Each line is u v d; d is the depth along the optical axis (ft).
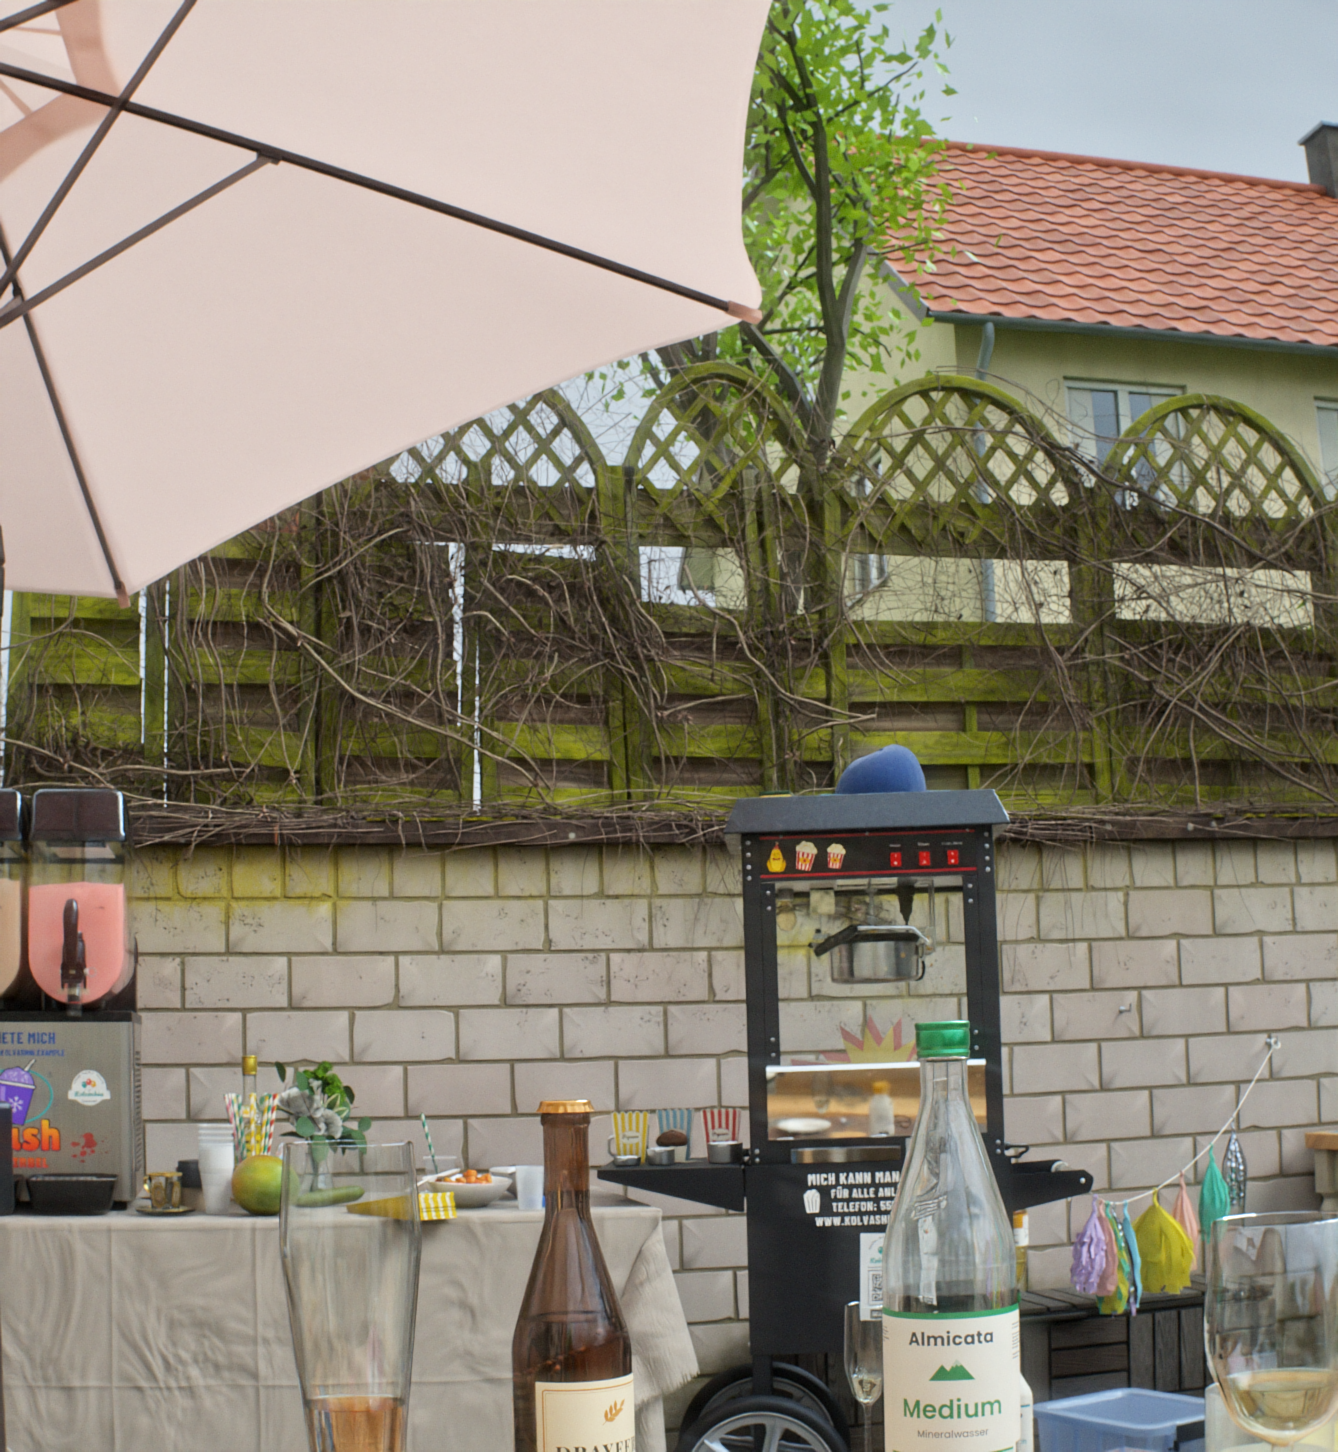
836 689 16.068
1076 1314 14.170
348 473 12.531
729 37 9.226
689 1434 12.070
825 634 16.264
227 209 10.532
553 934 15.064
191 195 10.402
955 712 16.431
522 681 15.524
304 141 10.163
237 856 14.660
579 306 11.604
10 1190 8.012
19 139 9.857
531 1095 14.841
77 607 14.980
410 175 10.491
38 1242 11.463
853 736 16.121
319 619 15.201
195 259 10.821
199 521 12.862
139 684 14.989
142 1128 14.216
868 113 35.007
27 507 12.391
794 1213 12.351
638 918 15.218
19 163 10.005
